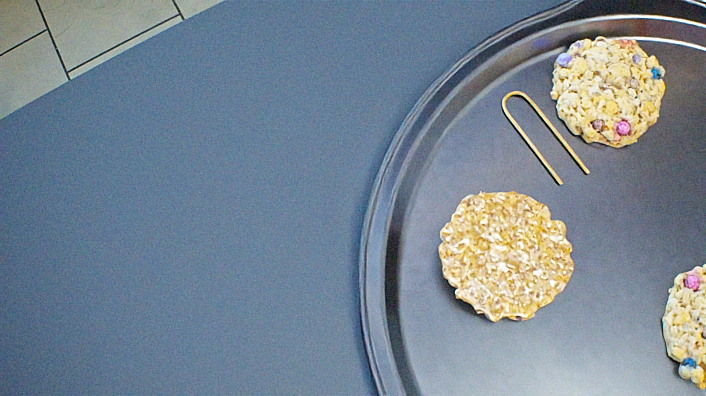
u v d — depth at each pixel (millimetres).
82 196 498
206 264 484
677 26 527
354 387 460
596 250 485
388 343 454
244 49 532
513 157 506
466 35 536
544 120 512
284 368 463
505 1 545
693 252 485
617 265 482
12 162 507
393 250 480
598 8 527
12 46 1373
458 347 466
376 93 521
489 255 466
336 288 479
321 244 488
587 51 517
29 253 486
